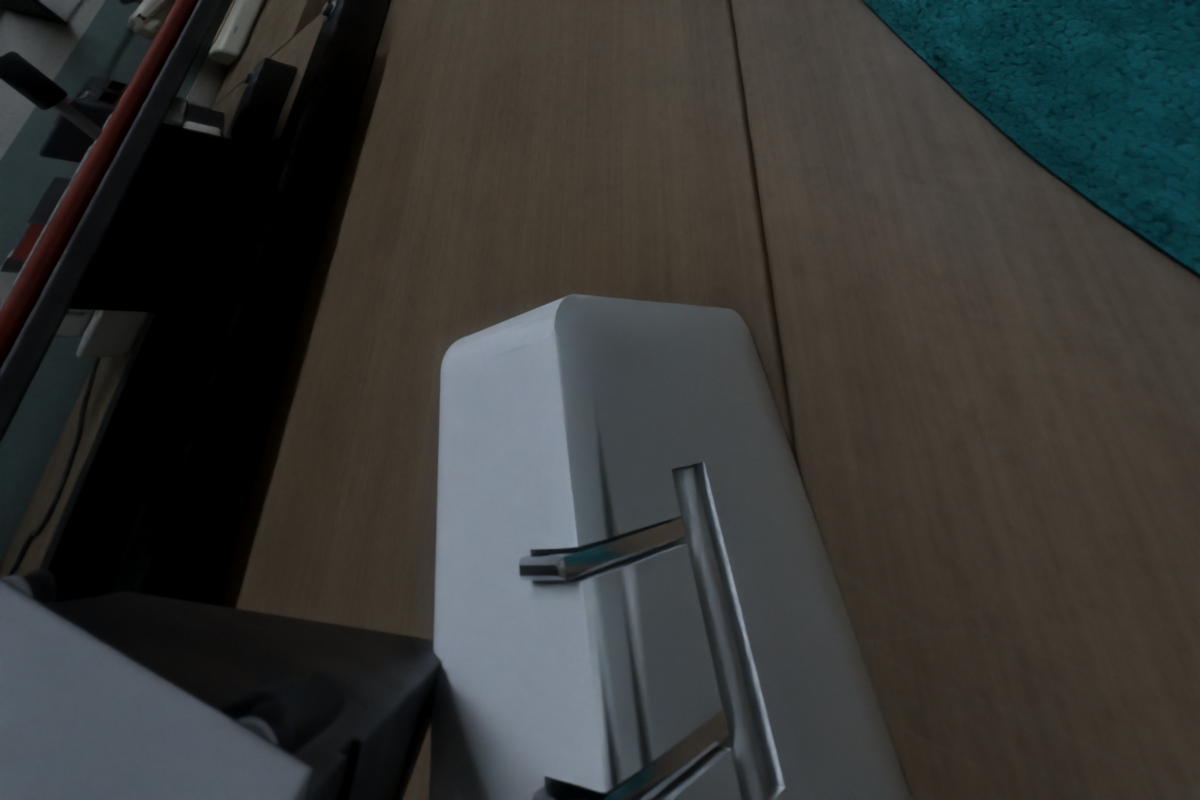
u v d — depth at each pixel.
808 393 0.107
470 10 0.309
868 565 0.090
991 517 0.082
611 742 0.055
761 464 0.095
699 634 0.068
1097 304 0.083
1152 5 0.091
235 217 0.373
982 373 0.089
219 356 0.279
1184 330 0.076
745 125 0.143
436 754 0.068
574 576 0.063
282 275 0.312
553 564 0.063
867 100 0.122
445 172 0.253
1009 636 0.076
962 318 0.094
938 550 0.085
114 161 0.245
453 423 0.090
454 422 0.090
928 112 0.111
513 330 0.089
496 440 0.081
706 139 0.150
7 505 0.729
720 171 0.142
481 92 0.259
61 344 0.817
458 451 0.086
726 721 0.065
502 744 0.062
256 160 0.398
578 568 0.064
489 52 0.270
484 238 0.208
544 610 0.065
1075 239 0.088
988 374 0.089
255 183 0.370
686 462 0.084
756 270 0.124
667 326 0.100
